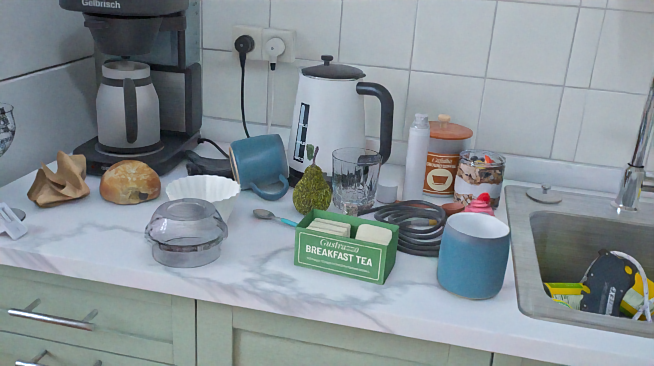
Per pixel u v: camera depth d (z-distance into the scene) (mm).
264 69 1373
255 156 1127
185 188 1055
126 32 1120
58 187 1052
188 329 930
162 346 952
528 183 1309
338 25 1308
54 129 1300
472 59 1273
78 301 968
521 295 870
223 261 914
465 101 1304
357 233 932
